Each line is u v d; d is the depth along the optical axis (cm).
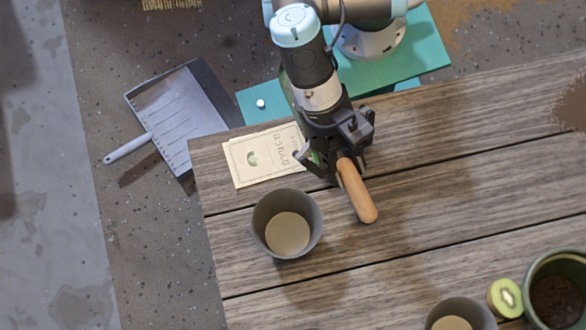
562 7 245.0
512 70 155.9
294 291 147.2
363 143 142.4
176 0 244.2
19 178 235.3
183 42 243.9
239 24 245.0
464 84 155.4
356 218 150.0
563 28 243.6
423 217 149.9
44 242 231.1
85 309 226.8
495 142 152.8
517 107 154.3
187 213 232.5
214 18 245.5
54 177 235.2
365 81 164.1
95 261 229.8
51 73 242.2
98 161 236.1
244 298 147.0
